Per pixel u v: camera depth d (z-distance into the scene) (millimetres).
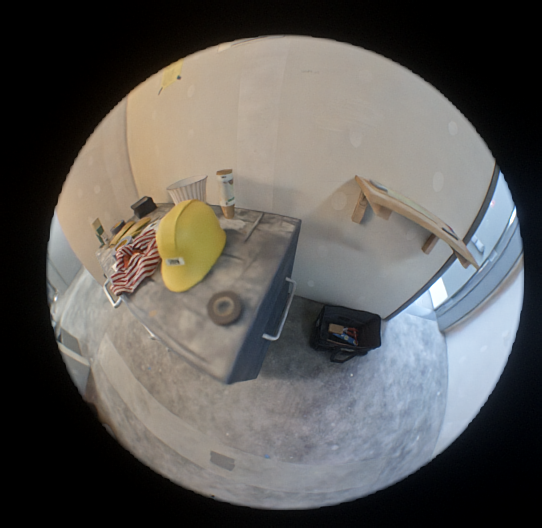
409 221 483
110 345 540
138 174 631
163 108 227
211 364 220
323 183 523
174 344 228
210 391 635
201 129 399
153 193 777
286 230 517
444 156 188
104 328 602
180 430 364
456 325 774
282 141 427
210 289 331
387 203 256
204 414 513
